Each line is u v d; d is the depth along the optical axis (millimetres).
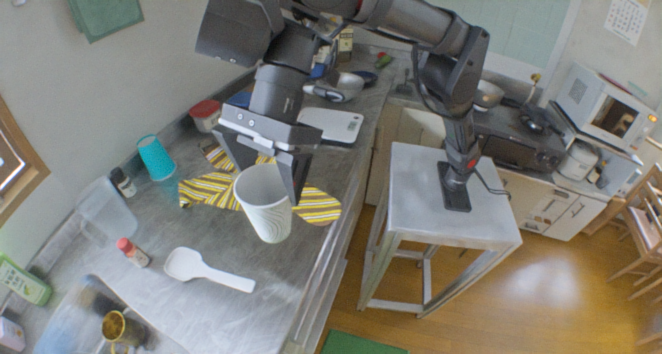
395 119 1052
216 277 400
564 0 770
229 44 183
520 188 1041
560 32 897
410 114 1005
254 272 422
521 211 1132
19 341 186
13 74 208
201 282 397
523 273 1231
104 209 497
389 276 1262
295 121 256
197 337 325
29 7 181
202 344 318
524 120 1006
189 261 422
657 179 796
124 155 559
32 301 253
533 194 1031
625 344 731
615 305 948
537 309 1054
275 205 274
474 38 263
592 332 871
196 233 473
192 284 392
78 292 350
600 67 888
